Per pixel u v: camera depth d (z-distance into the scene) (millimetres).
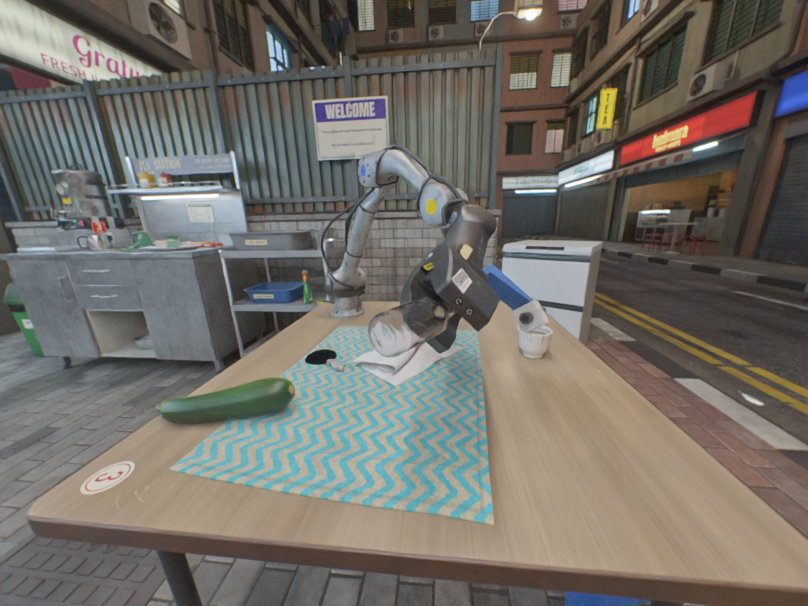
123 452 358
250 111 2211
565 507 278
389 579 841
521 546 246
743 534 250
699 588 219
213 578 852
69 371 2117
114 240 2174
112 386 1901
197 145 2296
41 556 915
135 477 322
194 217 2280
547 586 234
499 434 375
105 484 312
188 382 1935
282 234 1763
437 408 427
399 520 269
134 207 2474
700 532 253
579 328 1882
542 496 290
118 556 915
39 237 2538
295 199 2322
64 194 1996
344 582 837
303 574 858
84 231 2050
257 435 379
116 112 2302
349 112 2073
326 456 343
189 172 2183
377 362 528
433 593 809
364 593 811
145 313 1894
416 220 2185
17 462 1291
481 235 405
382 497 290
